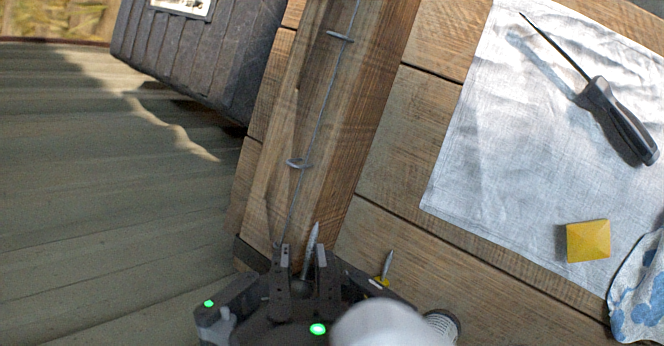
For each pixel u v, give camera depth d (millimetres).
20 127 723
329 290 215
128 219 592
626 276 294
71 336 295
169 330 384
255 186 431
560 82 327
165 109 1279
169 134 1002
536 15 330
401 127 427
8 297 314
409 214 432
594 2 292
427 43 399
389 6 341
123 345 329
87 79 1233
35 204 459
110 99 1085
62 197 509
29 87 1005
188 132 1063
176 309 407
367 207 460
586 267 325
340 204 444
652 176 279
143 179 746
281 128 403
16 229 420
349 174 429
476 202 389
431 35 396
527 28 337
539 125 344
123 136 871
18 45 1478
